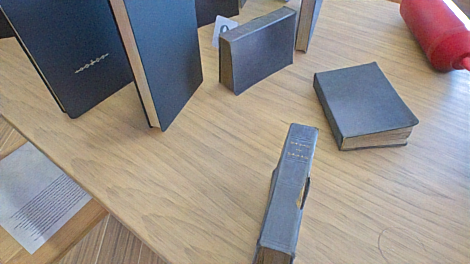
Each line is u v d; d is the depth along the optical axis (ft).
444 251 1.063
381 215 1.159
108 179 1.299
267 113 1.544
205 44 1.987
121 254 3.507
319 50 1.911
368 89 1.449
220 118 1.528
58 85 1.389
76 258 3.487
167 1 1.187
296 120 1.506
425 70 1.751
